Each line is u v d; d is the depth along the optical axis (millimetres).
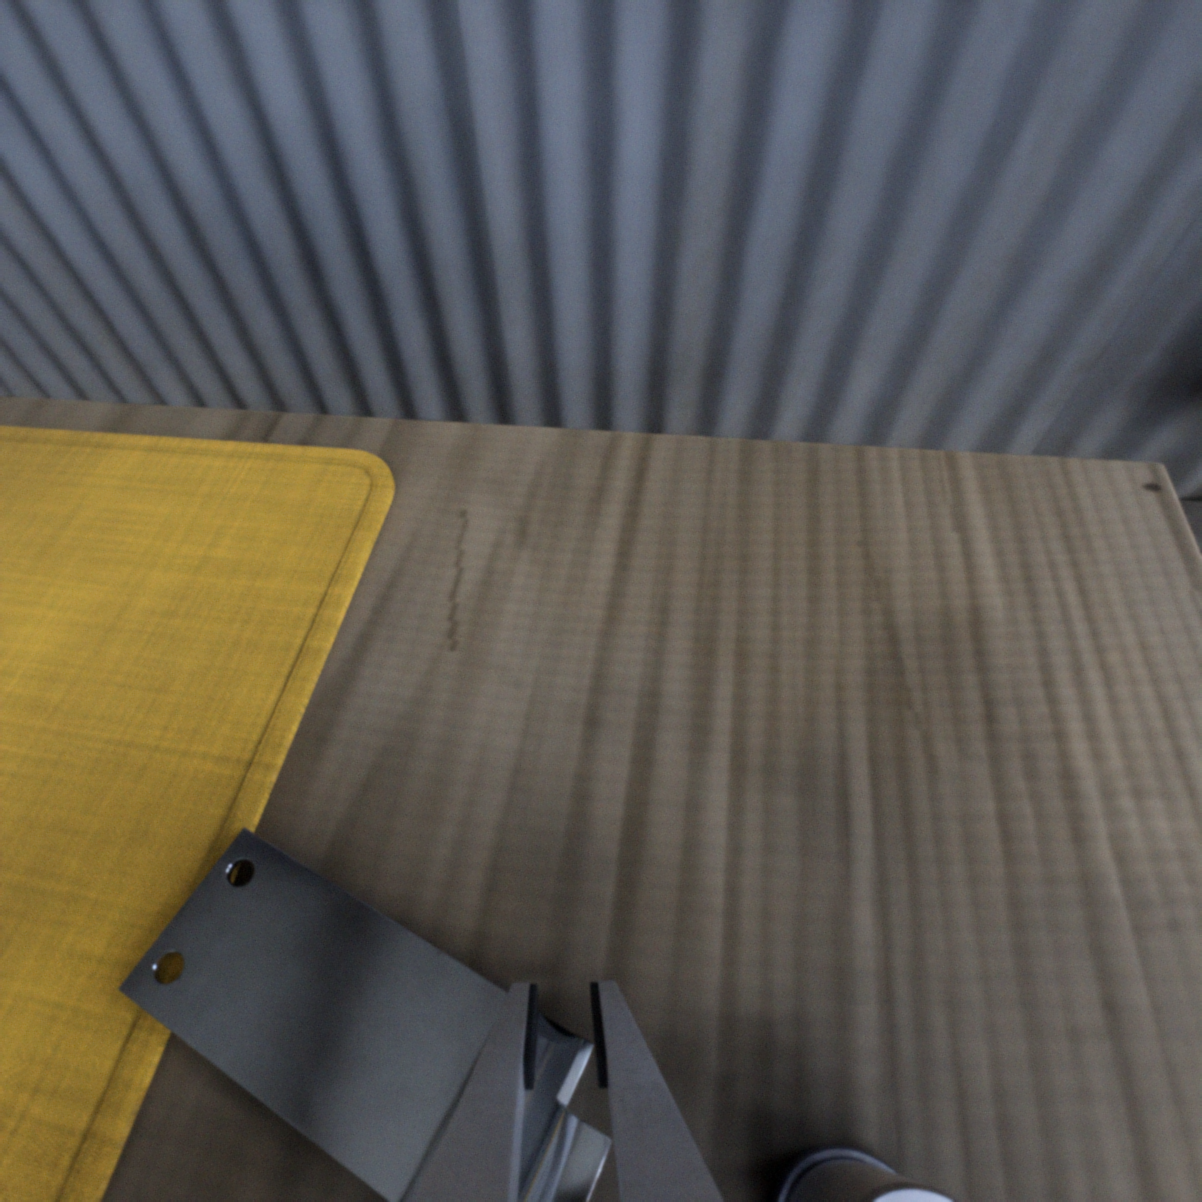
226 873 193
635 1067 130
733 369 883
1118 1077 156
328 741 221
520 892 190
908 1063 161
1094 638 216
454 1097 162
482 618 242
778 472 268
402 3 633
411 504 277
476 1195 100
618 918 184
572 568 251
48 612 258
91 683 238
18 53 733
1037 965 169
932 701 210
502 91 683
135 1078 170
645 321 864
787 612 232
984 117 630
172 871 199
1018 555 236
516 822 201
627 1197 98
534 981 177
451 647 237
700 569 245
